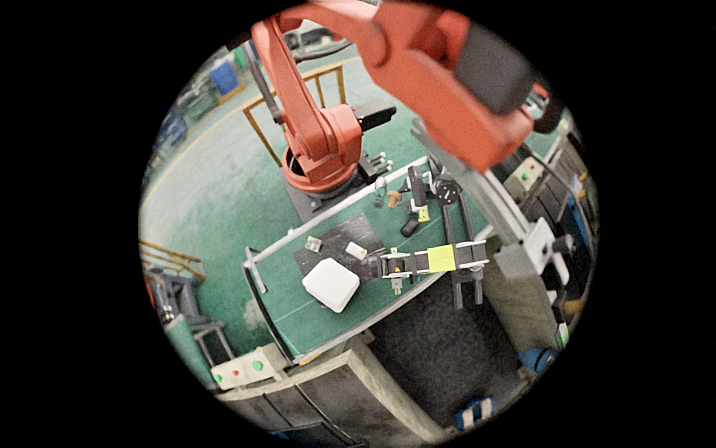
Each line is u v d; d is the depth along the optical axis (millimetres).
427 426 820
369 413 442
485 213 260
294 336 755
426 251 507
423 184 516
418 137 306
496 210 233
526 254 188
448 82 135
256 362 598
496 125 130
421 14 84
